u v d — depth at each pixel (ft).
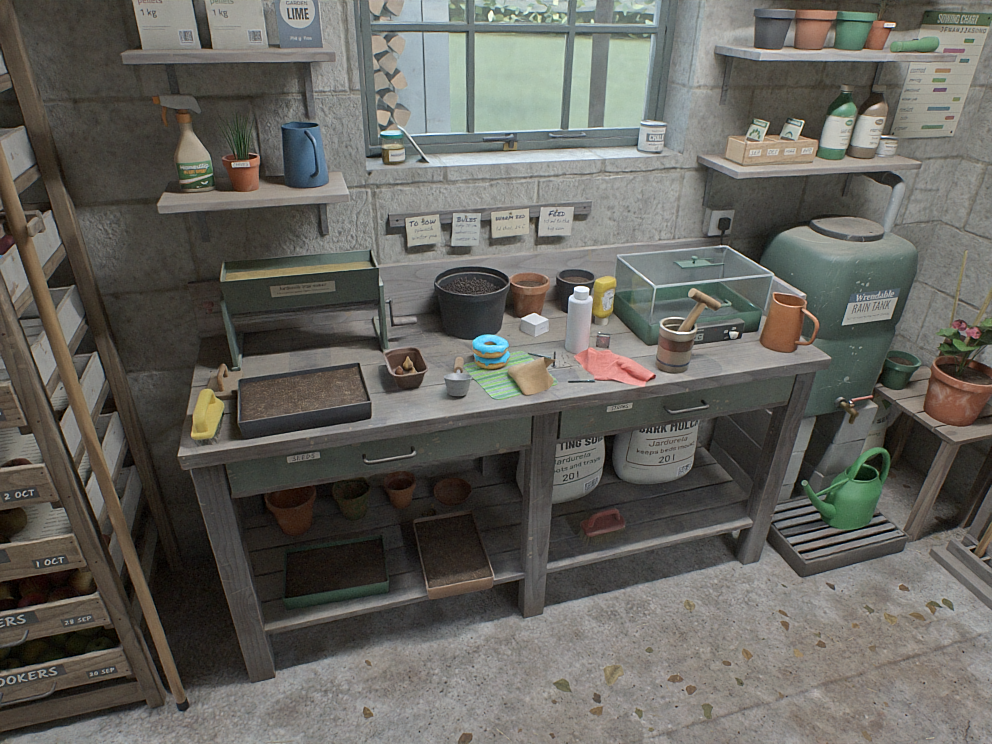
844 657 6.617
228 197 5.190
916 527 7.901
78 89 5.096
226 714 5.951
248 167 5.229
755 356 6.223
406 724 5.920
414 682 6.282
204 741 5.730
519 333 6.518
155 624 5.437
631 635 6.800
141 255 5.832
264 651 6.060
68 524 5.319
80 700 5.691
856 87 7.135
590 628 6.865
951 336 7.191
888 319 7.162
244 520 7.243
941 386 7.363
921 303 8.868
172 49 4.739
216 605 6.996
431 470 8.000
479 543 6.800
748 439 8.208
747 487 8.341
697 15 6.349
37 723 5.814
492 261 6.783
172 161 5.541
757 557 7.661
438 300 6.819
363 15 5.868
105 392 5.999
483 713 6.029
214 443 4.862
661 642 6.734
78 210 5.508
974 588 7.319
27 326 5.481
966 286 8.211
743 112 6.885
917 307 8.937
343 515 7.222
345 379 5.436
